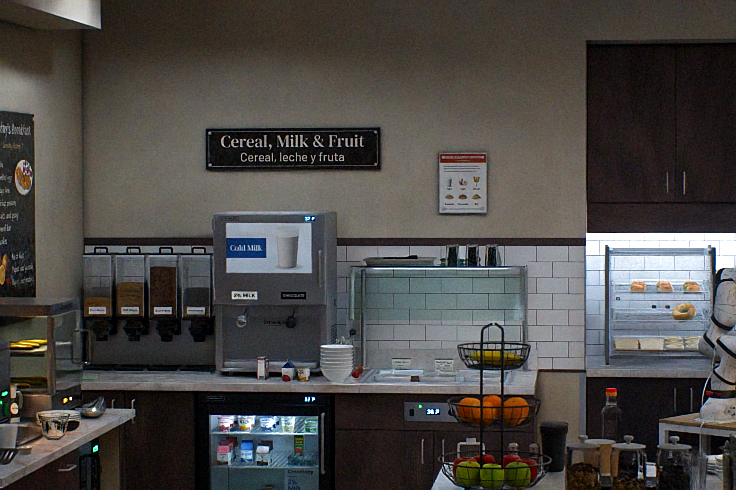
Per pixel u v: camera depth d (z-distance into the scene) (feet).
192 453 26.917
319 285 27.246
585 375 28.413
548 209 28.387
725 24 27.963
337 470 26.673
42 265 27.007
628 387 28.576
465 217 28.542
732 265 30.353
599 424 28.651
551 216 28.385
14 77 25.660
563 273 28.398
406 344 28.729
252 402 26.725
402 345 28.737
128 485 27.049
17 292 25.593
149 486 27.012
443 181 28.494
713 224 29.070
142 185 29.125
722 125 28.913
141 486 27.027
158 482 26.994
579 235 28.346
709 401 26.969
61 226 27.994
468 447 26.435
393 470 26.577
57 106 27.772
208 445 26.820
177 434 26.932
